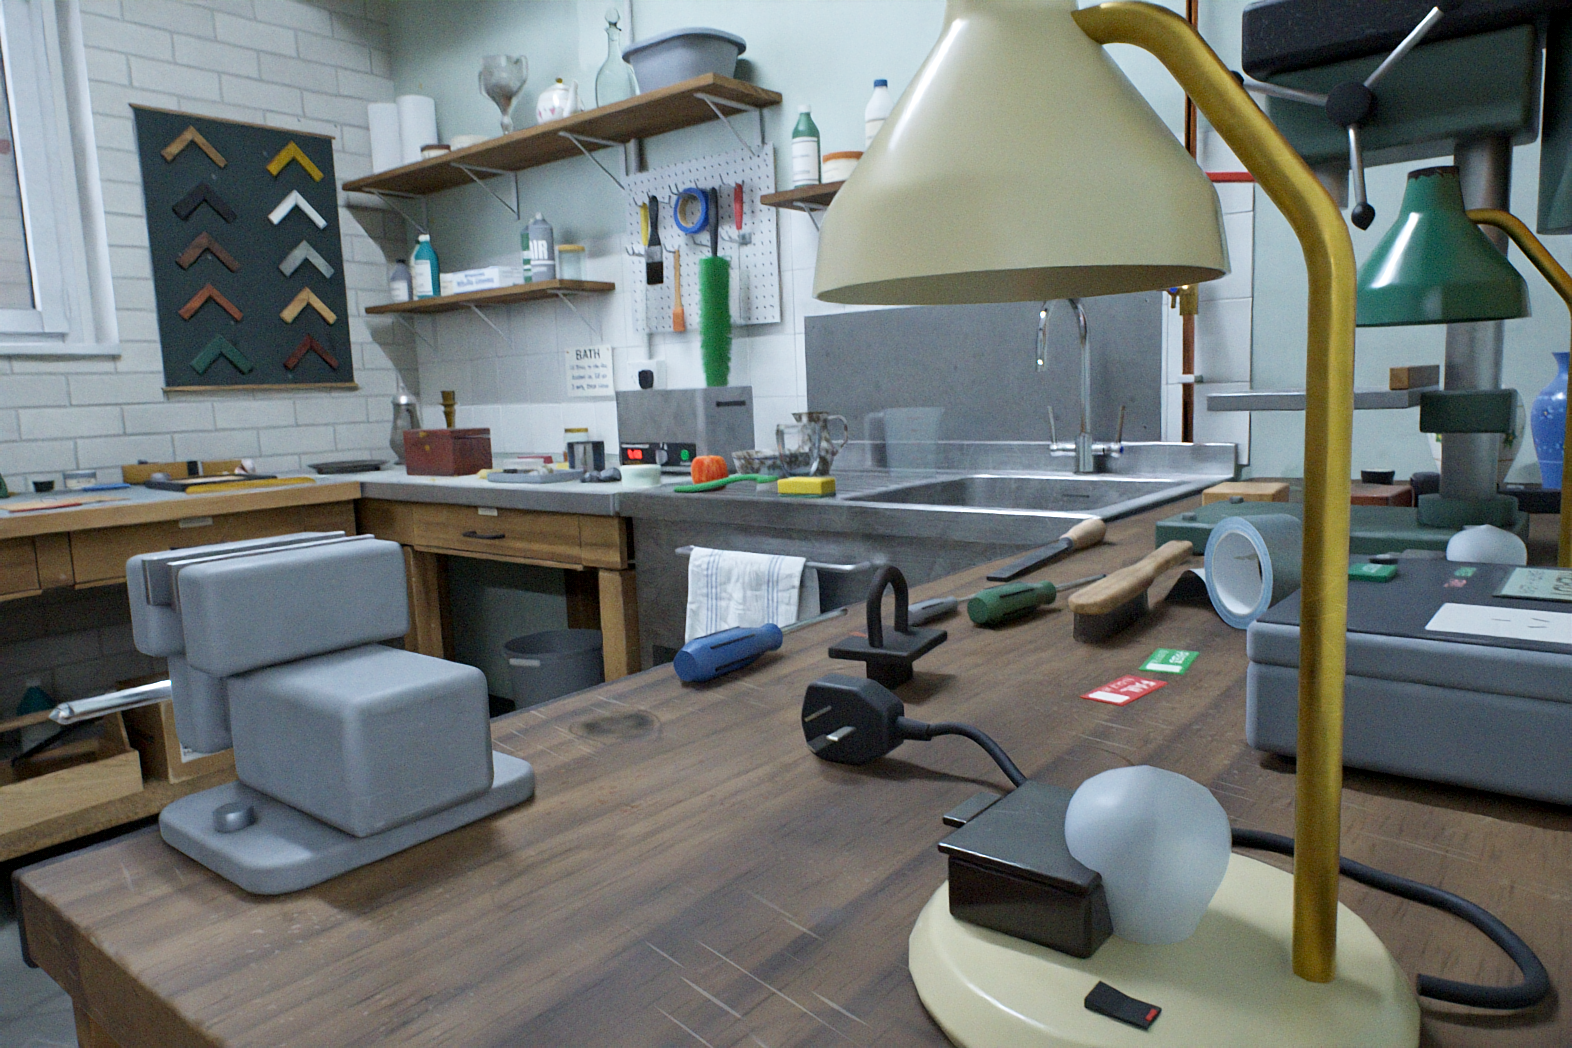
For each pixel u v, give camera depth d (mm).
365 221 3403
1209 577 827
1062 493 2039
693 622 1902
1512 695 449
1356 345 1779
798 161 2316
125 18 2844
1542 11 905
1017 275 400
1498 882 395
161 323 2936
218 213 3034
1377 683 480
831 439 2497
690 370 2762
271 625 486
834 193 2227
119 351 2857
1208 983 305
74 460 2806
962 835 352
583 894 414
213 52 3021
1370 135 1009
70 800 2397
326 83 3280
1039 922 326
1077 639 773
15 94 2780
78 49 2794
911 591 984
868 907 395
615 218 2874
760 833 464
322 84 3271
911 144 301
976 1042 299
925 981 328
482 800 489
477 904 409
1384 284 764
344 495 2633
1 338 2802
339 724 430
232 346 3074
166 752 2550
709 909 398
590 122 2577
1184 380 1917
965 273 401
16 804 2312
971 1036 302
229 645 472
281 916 406
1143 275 374
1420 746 472
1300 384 1842
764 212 2514
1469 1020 313
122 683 2730
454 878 432
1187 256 287
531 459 2869
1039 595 863
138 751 2510
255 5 3104
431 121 3203
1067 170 278
